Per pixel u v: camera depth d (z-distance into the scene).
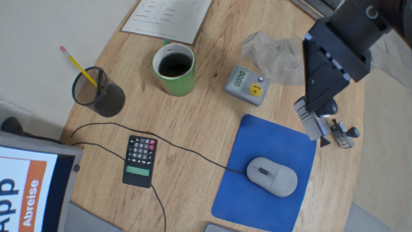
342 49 0.137
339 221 0.331
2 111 0.199
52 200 0.191
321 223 0.332
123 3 0.441
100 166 0.363
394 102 1.210
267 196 0.348
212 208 0.342
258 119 0.389
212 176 0.363
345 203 0.342
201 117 0.394
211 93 0.408
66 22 0.291
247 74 0.393
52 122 0.345
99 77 0.306
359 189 1.026
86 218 0.319
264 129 0.384
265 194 0.349
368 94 1.221
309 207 0.343
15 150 0.127
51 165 0.185
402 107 1.200
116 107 0.394
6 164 0.116
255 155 0.370
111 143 0.377
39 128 0.309
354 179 0.356
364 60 0.149
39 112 0.300
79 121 0.388
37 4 0.207
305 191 0.349
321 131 0.225
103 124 0.387
